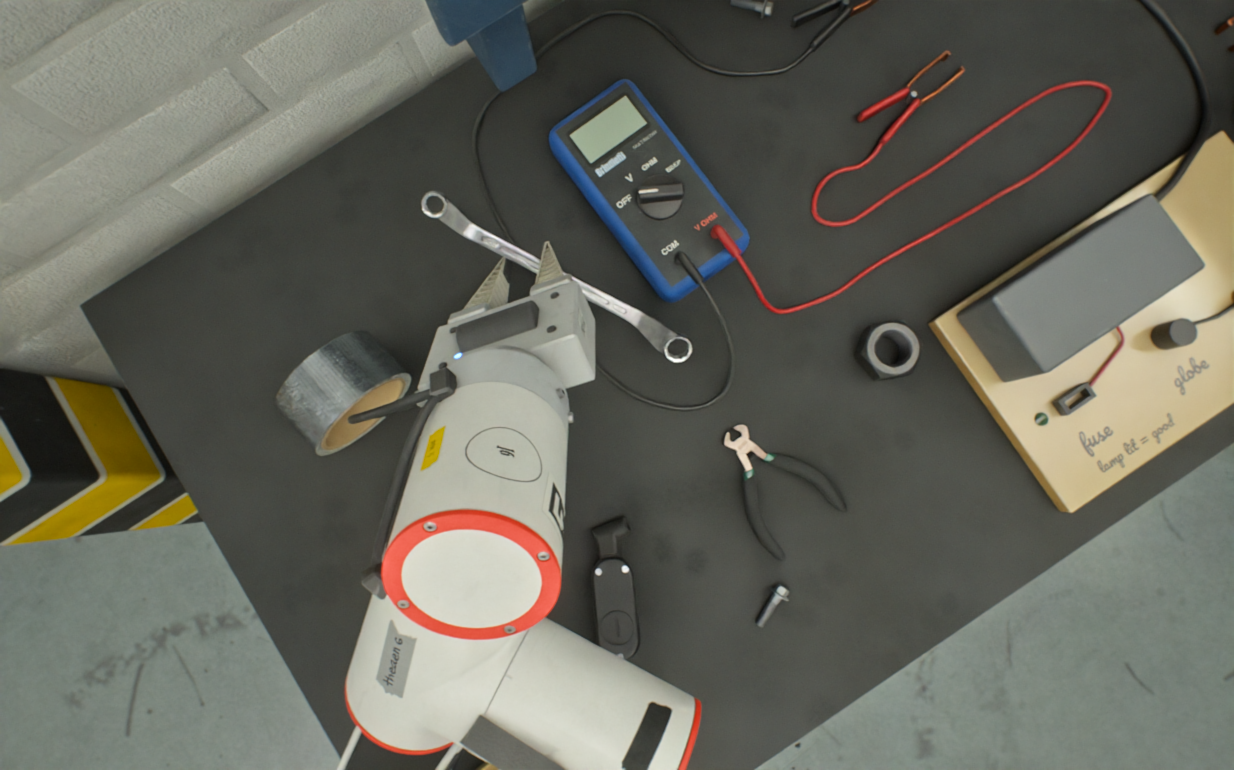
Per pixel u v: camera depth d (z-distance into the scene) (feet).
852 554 2.160
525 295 2.257
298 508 2.207
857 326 2.226
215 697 5.041
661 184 2.083
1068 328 1.923
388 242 2.282
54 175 1.899
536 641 1.366
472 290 2.262
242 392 2.245
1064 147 2.267
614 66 2.323
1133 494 2.160
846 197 2.266
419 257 2.275
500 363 1.410
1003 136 2.275
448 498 1.111
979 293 2.169
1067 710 4.918
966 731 4.918
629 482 2.194
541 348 1.548
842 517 2.171
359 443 2.222
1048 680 4.939
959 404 2.197
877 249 2.248
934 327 2.190
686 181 2.145
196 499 2.216
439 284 2.266
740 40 2.323
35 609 5.125
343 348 1.968
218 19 1.772
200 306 2.274
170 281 2.284
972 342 2.155
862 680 2.125
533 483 1.188
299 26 1.934
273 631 2.173
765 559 2.164
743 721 2.121
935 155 2.273
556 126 2.183
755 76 2.310
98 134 1.870
